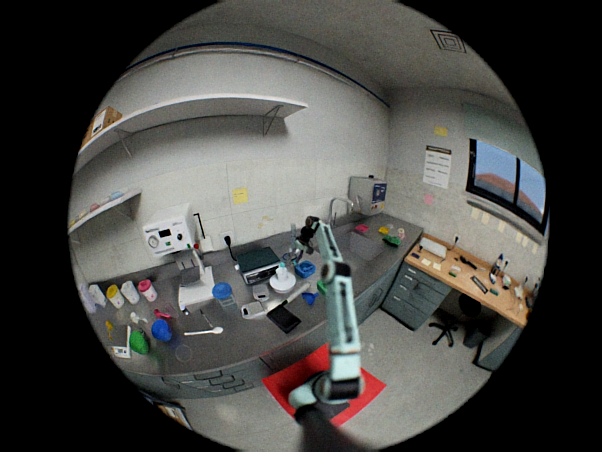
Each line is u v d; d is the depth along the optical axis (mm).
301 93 722
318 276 774
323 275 359
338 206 1292
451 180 985
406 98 1036
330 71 737
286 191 943
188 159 531
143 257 474
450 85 489
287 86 653
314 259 915
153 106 190
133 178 347
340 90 860
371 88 1024
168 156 454
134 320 228
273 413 382
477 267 752
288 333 460
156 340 236
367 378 308
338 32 384
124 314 211
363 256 1240
